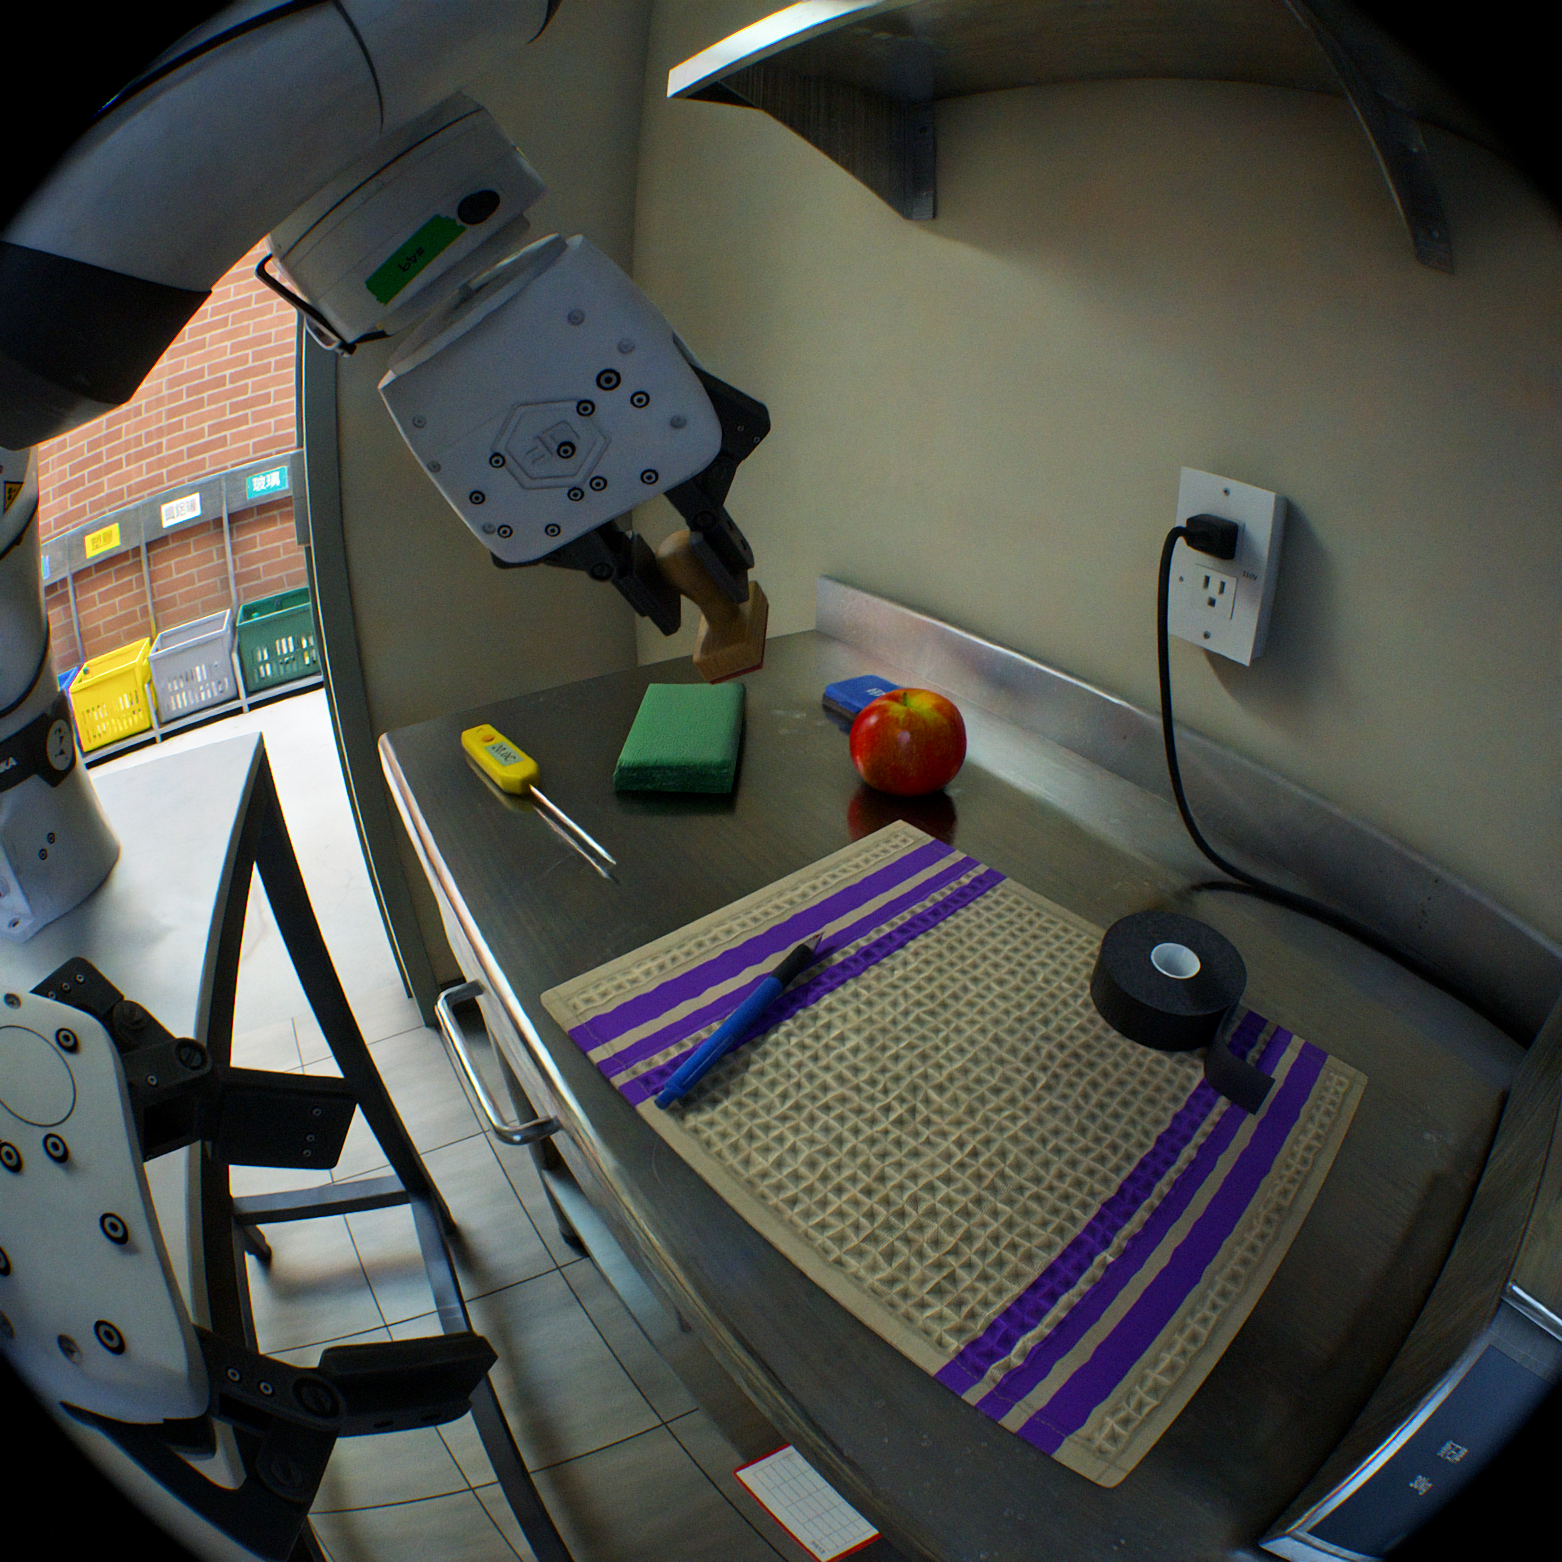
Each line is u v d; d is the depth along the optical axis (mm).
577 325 219
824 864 500
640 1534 608
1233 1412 182
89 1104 93
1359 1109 306
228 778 566
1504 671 329
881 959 424
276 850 669
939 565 746
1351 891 453
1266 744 513
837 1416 209
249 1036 1299
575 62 779
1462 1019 345
